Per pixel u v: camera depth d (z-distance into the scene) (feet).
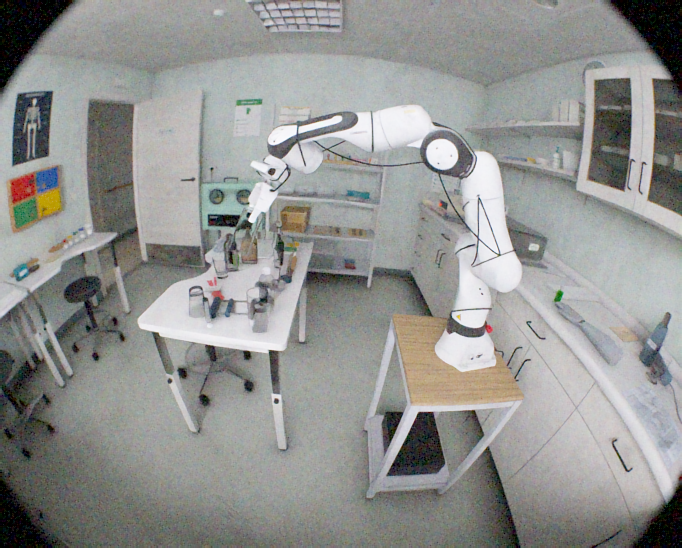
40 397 2.933
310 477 3.646
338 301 8.629
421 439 3.579
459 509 3.110
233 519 2.765
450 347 2.652
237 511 2.900
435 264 7.880
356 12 4.094
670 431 0.924
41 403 3.042
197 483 3.145
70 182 4.786
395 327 3.225
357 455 4.100
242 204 8.193
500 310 4.362
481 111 7.817
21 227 3.146
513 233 4.759
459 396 2.267
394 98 7.834
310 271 10.385
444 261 7.203
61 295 5.066
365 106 8.003
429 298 8.165
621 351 1.876
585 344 2.342
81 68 3.333
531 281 3.889
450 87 7.499
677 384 1.428
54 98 2.944
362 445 4.292
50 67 2.181
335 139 8.560
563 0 1.383
